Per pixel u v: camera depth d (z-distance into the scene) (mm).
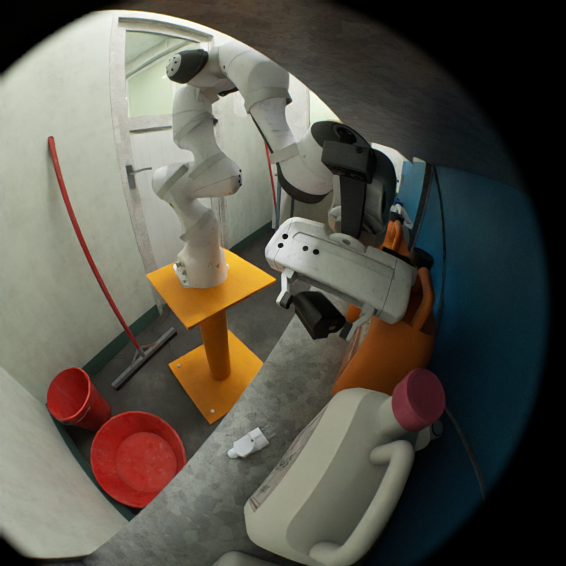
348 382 313
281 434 334
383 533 134
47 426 671
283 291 265
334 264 237
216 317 811
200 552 168
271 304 1584
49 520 168
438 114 70
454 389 222
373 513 54
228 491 261
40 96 265
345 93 152
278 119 298
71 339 964
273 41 61
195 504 242
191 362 1233
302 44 58
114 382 1077
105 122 626
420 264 237
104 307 1106
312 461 135
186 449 865
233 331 1412
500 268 137
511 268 100
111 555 127
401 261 198
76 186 698
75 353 1008
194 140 414
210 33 553
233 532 201
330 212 258
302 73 121
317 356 453
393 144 461
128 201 977
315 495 101
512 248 91
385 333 230
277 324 1437
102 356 1193
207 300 652
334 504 91
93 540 222
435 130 121
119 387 1096
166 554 157
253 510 134
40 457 408
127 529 186
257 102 264
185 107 358
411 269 200
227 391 1088
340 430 142
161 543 175
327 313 229
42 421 660
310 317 234
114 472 716
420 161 676
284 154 293
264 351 1283
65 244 777
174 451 849
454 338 288
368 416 139
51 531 134
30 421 544
